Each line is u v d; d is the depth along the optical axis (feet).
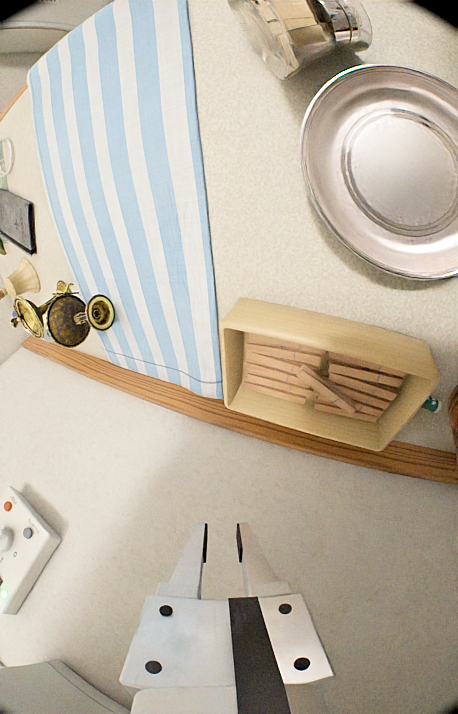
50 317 0.892
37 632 0.329
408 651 0.236
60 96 0.339
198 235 0.637
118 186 0.593
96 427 1.095
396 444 0.834
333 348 0.538
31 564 0.503
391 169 0.322
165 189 0.561
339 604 0.471
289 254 0.582
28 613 0.382
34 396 1.287
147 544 0.690
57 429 1.088
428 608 0.340
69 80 0.288
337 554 0.609
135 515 0.774
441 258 0.373
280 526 0.720
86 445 1.015
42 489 0.827
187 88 0.323
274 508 0.773
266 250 0.601
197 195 0.550
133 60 0.251
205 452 0.973
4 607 0.321
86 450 0.994
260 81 0.278
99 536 0.699
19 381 1.417
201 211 0.581
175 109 0.375
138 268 0.806
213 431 1.049
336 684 0.228
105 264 0.854
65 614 0.432
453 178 0.251
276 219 0.531
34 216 0.813
